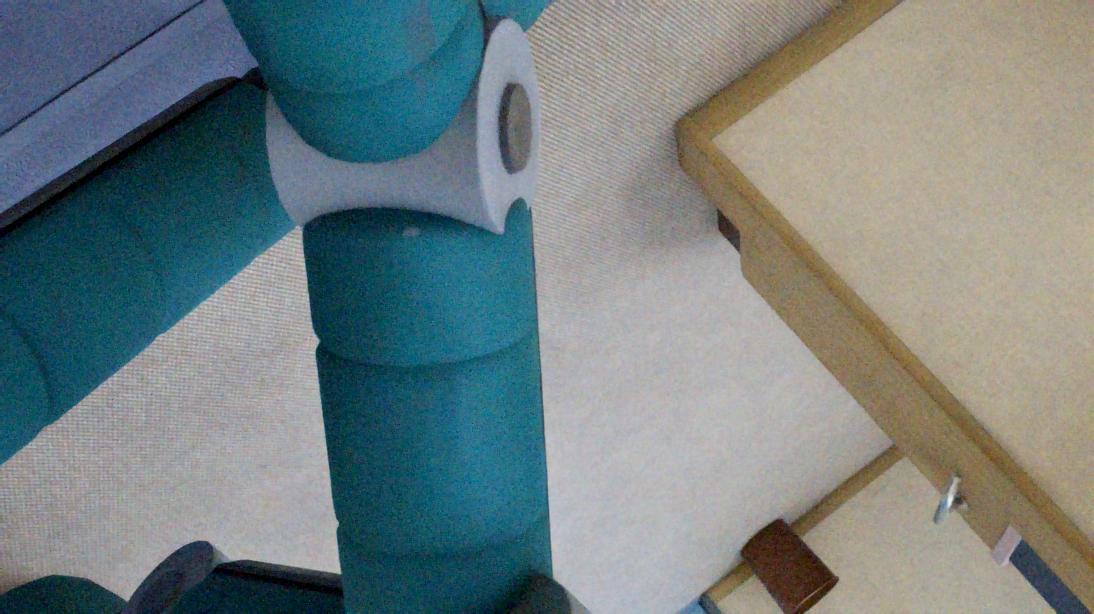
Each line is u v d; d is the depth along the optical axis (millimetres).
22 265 98
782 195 2149
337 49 69
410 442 82
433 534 84
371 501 85
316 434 2254
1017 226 2075
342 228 79
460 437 83
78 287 100
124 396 1832
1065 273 2034
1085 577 1895
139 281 104
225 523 2289
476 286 80
